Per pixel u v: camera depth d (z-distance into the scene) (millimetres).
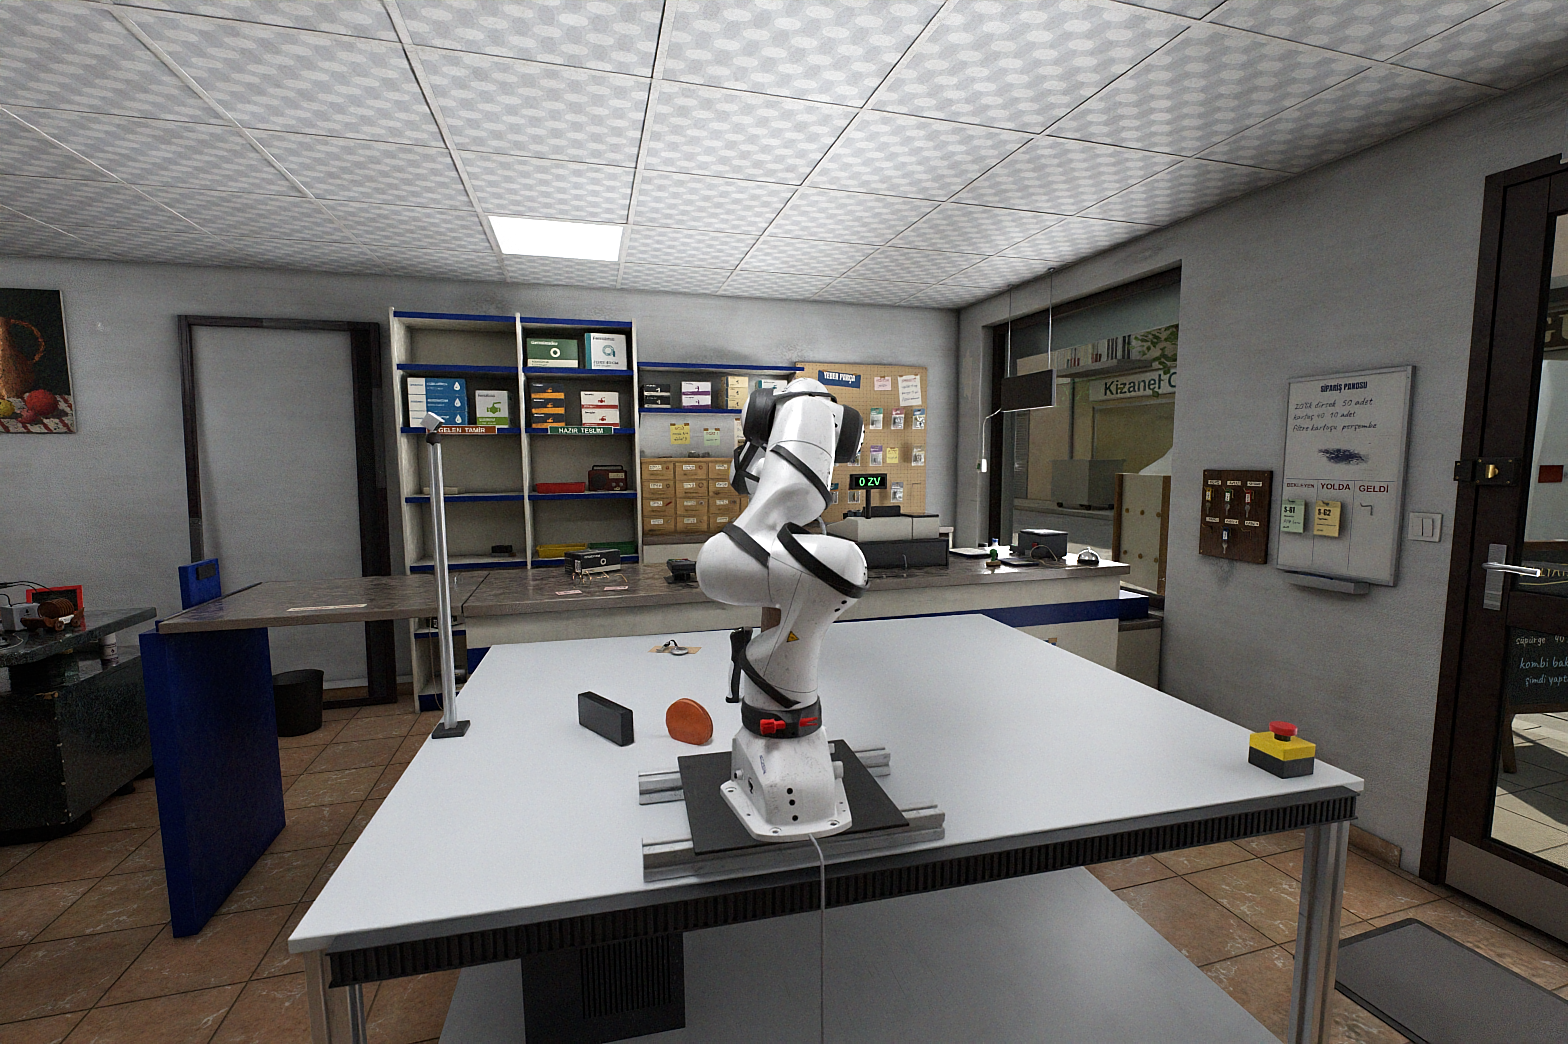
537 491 3818
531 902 852
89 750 2546
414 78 1823
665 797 1100
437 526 1338
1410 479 2180
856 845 957
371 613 1980
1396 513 2206
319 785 2874
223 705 2154
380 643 3821
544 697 1589
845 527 2788
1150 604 3343
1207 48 1710
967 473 4740
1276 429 2603
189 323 3519
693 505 4124
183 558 3641
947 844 978
